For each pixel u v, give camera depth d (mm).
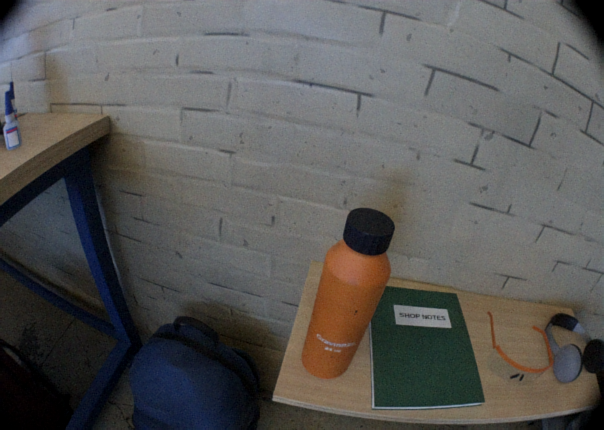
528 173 444
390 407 381
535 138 409
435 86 417
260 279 699
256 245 649
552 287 548
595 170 392
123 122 557
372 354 452
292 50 435
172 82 496
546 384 394
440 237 551
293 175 549
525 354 460
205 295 773
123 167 617
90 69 503
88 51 481
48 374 815
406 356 451
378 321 508
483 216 509
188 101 511
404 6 362
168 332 661
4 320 916
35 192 429
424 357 450
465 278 587
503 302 579
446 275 593
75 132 467
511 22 324
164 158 584
